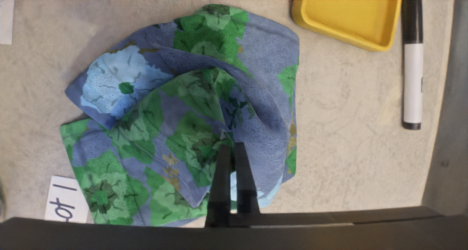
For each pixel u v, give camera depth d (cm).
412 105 25.7
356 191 26.5
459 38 132.4
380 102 26.1
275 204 24.0
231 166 13.0
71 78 18.5
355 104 25.2
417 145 28.3
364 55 24.9
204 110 14.2
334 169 25.4
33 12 17.4
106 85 17.7
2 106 17.4
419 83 25.2
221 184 7.1
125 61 17.1
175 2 19.9
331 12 23.0
